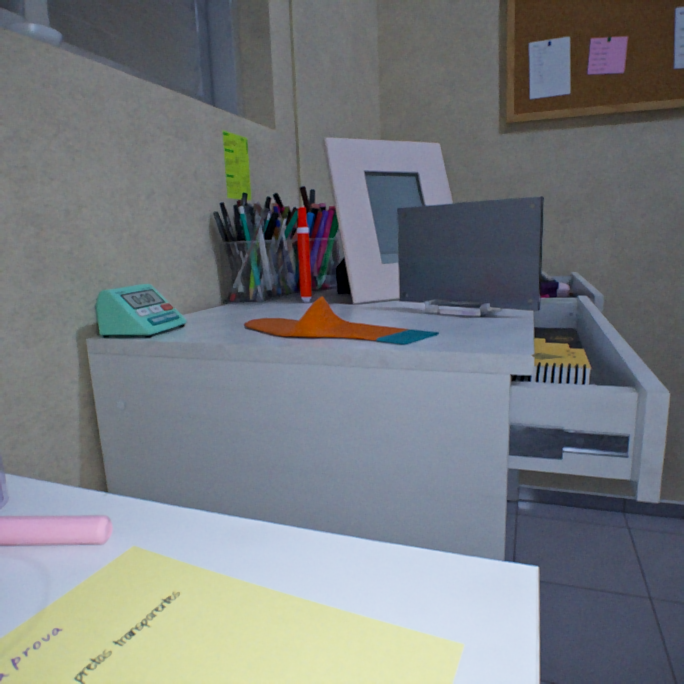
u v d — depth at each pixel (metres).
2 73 0.444
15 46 0.454
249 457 0.491
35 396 0.490
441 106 1.498
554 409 0.412
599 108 1.345
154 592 0.135
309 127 1.076
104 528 0.156
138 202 0.614
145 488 0.547
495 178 1.487
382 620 0.122
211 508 0.520
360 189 0.752
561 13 1.334
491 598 0.128
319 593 0.133
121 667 0.110
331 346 0.444
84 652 0.114
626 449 0.398
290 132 0.993
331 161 0.743
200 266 0.736
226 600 0.131
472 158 1.498
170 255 0.673
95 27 0.675
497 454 0.407
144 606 0.129
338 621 0.122
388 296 0.735
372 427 0.440
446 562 0.143
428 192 0.797
